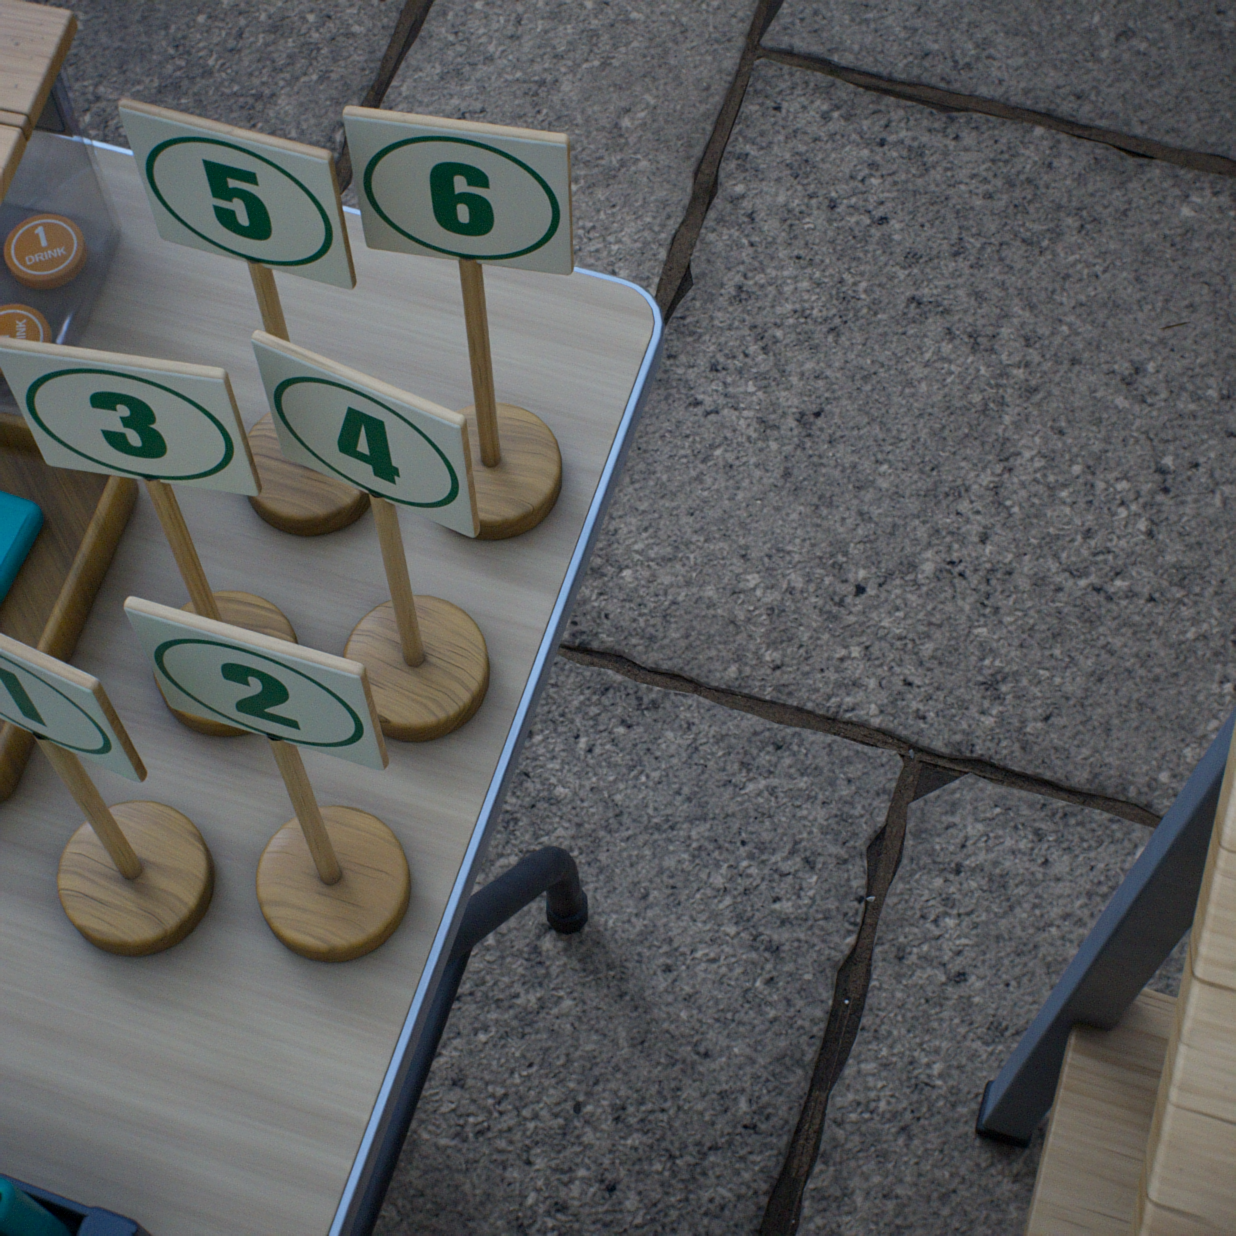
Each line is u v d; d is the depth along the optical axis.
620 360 0.903
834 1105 1.521
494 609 0.855
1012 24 1.928
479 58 1.920
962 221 1.838
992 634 1.673
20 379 0.658
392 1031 0.783
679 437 1.752
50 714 0.645
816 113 1.889
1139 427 1.749
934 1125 1.513
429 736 0.826
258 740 0.832
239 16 1.946
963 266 1.818
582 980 1.562
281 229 0.718
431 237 0.729
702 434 1.753
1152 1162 0.634
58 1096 0.775
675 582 1.696
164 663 0.640
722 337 1.792
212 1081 0.776
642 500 1.728
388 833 0.798
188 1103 0.773
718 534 1.714
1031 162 1.863
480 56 1.921
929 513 1.719
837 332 1.792
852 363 1.779
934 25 1.929
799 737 1.639
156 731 0.835
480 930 1.284
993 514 1.717
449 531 0.870
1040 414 1.756
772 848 1.602
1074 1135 1.210
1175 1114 0.637
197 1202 0.758
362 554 0.866
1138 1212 0.634
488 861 1.602
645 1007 1.553
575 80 1.908
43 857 0.813
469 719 0.832
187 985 0.792
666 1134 1.514
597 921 1.580
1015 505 1.721
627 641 1.675
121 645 0.850
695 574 1.699
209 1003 0.789
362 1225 1.224
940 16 1.933
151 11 1.950
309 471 0.862
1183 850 0.983
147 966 0.795
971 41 1.920
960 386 1.768
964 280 1.812
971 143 1.873
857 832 1.606
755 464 1.740
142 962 0.796
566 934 1.571
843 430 1.752
